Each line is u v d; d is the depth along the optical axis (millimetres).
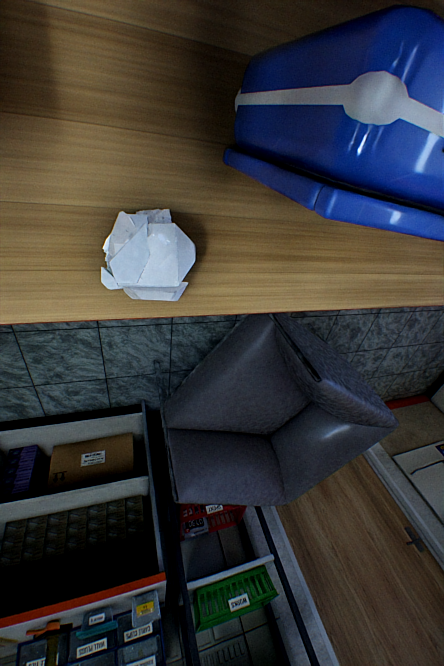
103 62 139
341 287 289
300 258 251
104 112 151
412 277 313
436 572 1666
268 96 123
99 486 1256
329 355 1076
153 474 1824
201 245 216
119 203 181
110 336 1314
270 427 1300
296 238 238
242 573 1203
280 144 118
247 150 163
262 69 129
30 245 180
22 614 845
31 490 1309
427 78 74
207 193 194
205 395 1104
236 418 1162
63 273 197
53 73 136
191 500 985
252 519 1705
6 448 1408
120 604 1018
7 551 1117
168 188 185
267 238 229
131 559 1433
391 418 1096
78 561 1255
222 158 183
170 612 1299
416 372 2526
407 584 1597
